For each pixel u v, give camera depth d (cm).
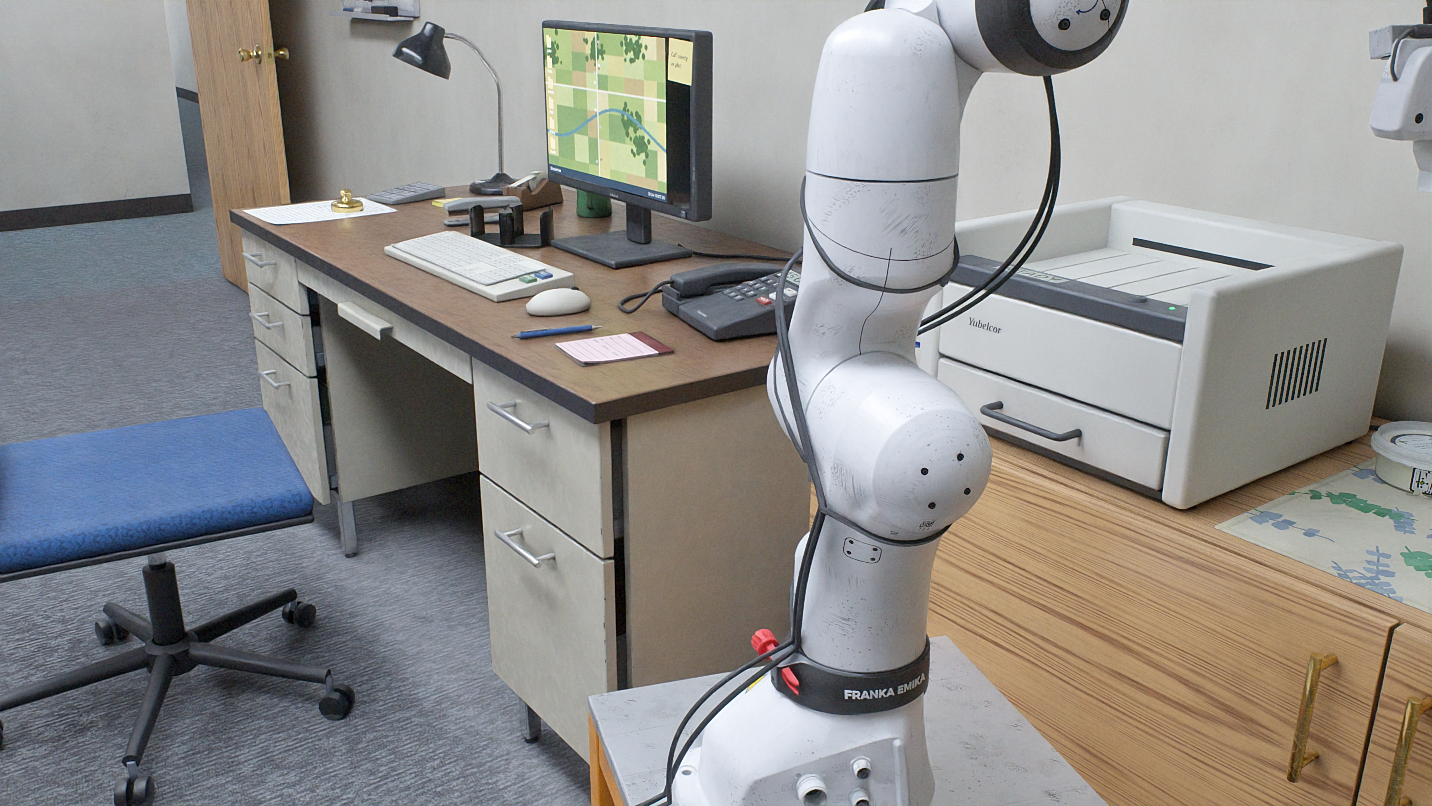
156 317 461.6
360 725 214.2
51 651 236.8
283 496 195.7
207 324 453.0
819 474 92.3
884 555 90.8
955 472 83.3
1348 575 110.9
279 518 195.8
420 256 222.4
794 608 96.3
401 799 195.2
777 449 177.0
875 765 97.7
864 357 92.2
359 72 407.1
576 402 157.4
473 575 267.2
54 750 207.0
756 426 173.3
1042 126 186.3
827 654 96.7
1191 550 117.1
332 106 434.1
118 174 632.4
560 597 176.6
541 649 185.8
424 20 358.0
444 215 269.5
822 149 85.1
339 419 263.0
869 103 82.1
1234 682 116.1
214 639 241.3
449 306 197.4
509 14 315.5
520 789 197.8
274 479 201.0
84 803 193.9
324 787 198.0
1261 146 158.8
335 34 418.0
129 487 197.6
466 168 354.5
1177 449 121.4
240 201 473.9
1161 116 169.6
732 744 99.2
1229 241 146.1
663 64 209.9
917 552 91.6
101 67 614.4
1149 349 122.3
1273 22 154.3
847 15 215.7
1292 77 153.7
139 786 190.9
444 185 369.4
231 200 484.1
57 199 618.8
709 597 177.0
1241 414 123.8
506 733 212.2
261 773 201.4
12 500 192.6
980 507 138.8
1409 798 104.3
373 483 272.0
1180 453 121.2
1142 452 124.9
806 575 93.1
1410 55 99.0
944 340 145.1
